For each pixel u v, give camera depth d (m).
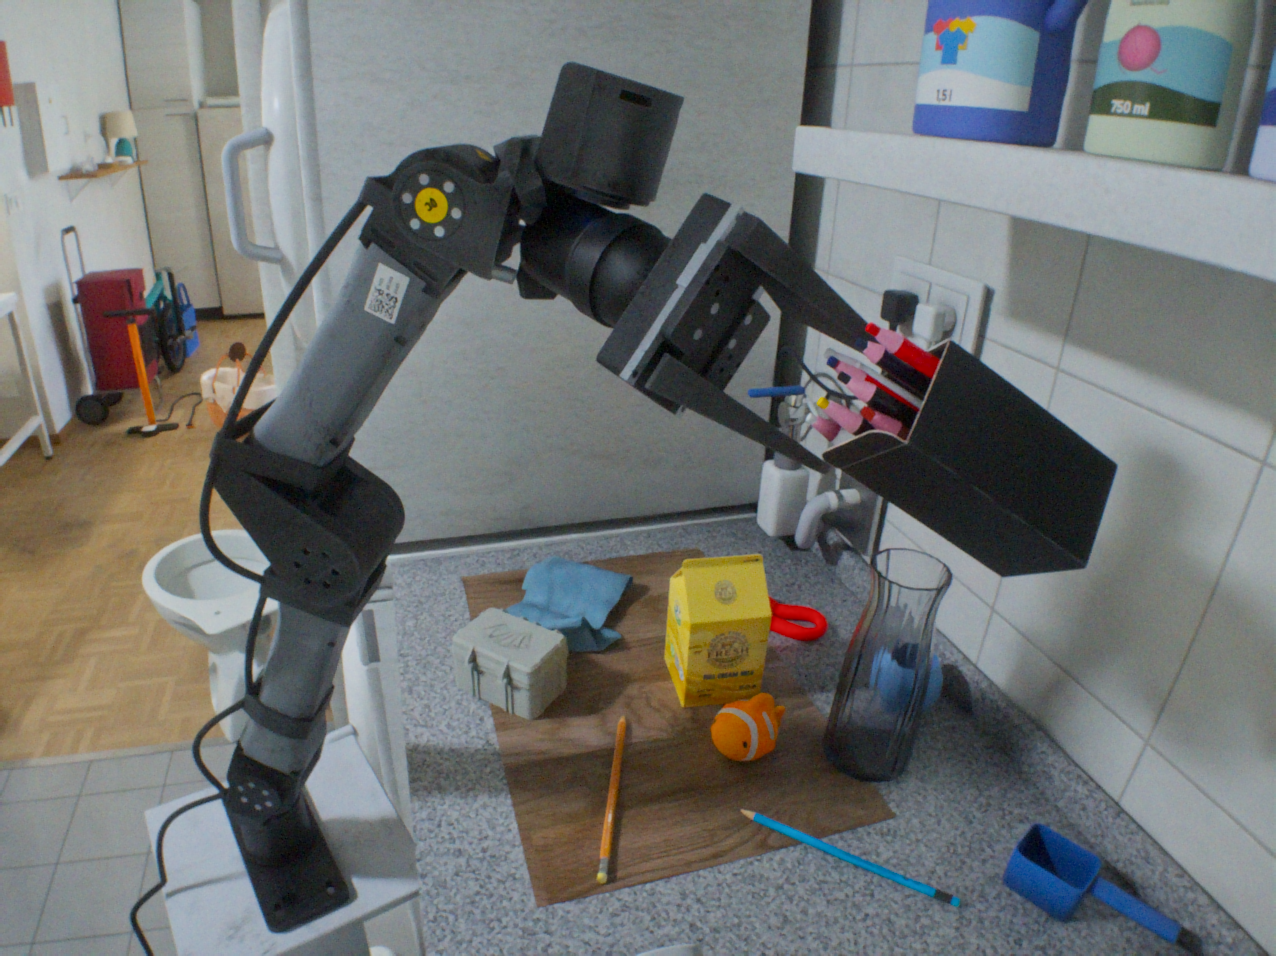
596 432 1.032
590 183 0.406
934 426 0.338
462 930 0.545
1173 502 0.558
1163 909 0.548
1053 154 0.369
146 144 4.838
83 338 3.515
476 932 0.545
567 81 0.389
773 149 0.939
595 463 1.051
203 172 5.060
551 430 1.012
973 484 0.338
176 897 0.655
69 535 2.718
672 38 0.850
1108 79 0.423
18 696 1.946
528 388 0.979
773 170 0.950
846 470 0.384
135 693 2.002
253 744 0.618
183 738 1.870
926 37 0.539
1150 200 0.320
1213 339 0.513
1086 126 0.594
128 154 4.279
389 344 0.465
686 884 0.589
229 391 3.466
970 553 0.395
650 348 0.379
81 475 3.163
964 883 0.590
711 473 1.111
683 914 0.565
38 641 2.162
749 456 1.118
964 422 0.343
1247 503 0.500
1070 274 0.632
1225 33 0.364
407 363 0.921
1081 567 0.348
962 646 0.814
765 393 0.954
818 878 0.596
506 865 0.599
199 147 4.965
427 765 0.690
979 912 0.565
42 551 2.609
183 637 2.234
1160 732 0.580
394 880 0.694
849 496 0.943
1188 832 0.555
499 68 0.814
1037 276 0.667
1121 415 0.598
